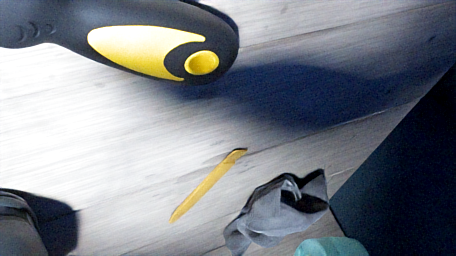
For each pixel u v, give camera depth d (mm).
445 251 730
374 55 341
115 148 289
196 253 613
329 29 285
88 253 428
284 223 448
